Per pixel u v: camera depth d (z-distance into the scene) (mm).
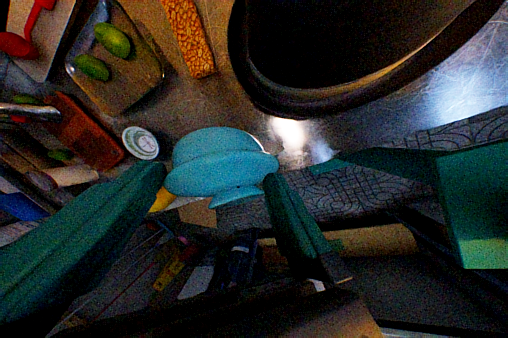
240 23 143
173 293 1541
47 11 186
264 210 1358
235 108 191
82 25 187
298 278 55
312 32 79
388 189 976
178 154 89
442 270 816
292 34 83
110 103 233
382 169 437
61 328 1074
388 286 872
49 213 363
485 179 167
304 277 54
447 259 839
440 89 136
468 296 711
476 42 118
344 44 83
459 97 136
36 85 256
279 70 121
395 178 930
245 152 75
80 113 246
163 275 1663
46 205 355
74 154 331
